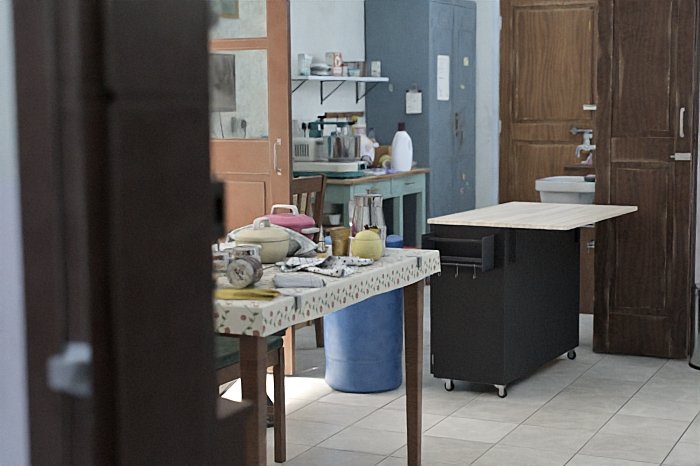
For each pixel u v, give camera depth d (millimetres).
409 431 4116
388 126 8227
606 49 5853
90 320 1149
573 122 8707
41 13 1123
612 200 5929
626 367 5720
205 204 1323
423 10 8031
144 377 1215
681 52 5711
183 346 1277
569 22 8638
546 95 8765
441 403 5077
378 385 5248
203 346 1313
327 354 5334
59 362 1131
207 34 1313
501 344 5098
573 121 8706
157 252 1227
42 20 1123
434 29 8105
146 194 1205
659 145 5799
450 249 5171
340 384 5272
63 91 1127
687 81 5714
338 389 5288
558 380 5469
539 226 4959
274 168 5453
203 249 1305
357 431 4663
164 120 1228
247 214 5598
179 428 1277
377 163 7971
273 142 5486
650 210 5854
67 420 1166
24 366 1177
